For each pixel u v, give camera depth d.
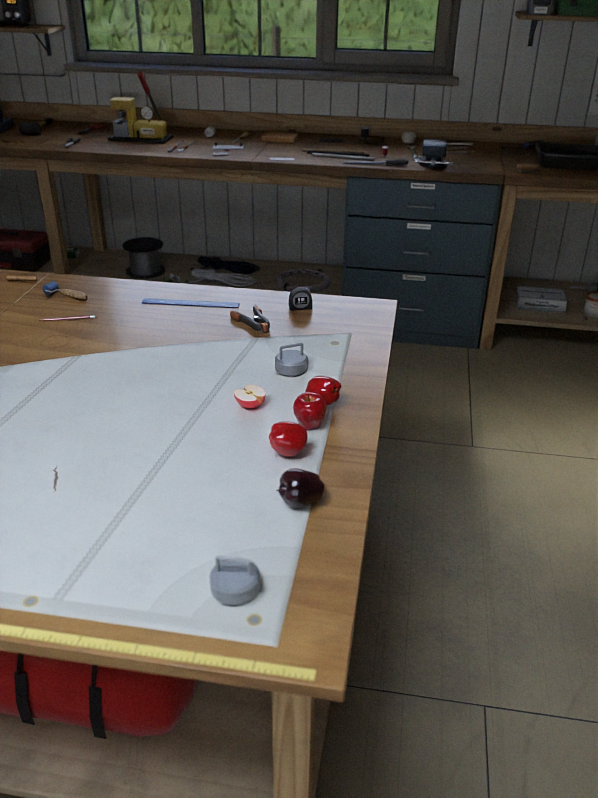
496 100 3.784
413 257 3.636
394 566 2.536
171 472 1.655
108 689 1.663
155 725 1.688
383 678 2.157
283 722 1.353
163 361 2.079
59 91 4.120
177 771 1.716
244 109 4.009
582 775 1.914
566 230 4.063
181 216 4.386
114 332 2.225
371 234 3.610
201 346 2.155
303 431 1.682
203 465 1.678
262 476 1.646
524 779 1.903
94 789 1.679
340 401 1.912
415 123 3.883
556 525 2.719
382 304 2.411
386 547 2.614
